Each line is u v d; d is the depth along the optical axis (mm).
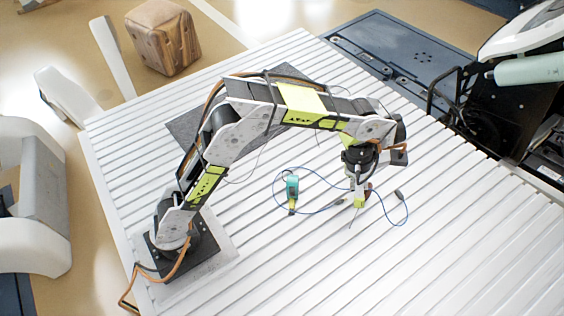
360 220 777
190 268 705
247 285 698
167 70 2534
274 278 704
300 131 974
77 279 1622
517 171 1451
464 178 832
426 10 3033
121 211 837
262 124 475
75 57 2919
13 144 1845
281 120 485
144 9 2352
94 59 2876
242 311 666
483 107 1424
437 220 764
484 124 1490
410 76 2470
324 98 540
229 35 2976
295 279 709
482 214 766
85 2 3626
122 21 3284
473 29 2787
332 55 1207
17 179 2060
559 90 1596
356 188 663
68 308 1535
